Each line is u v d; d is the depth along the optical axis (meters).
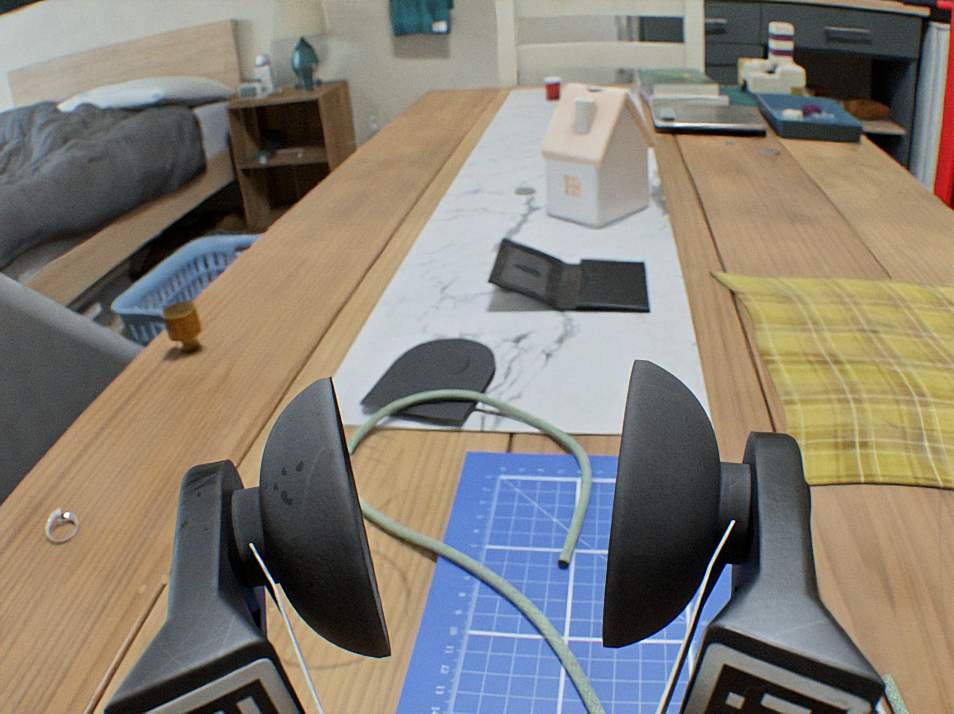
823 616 0.064
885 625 0.264
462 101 1.275
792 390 0.417
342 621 0.083
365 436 0.415
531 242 0.647
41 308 0.546
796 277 0.550
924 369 0.424
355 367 0.480
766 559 0.072
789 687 0.062
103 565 0.330
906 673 0.241
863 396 0.405
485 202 0.754
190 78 2.699
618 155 0.652
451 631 0.286
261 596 0.099
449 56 2.835
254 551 0.089
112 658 0.278
